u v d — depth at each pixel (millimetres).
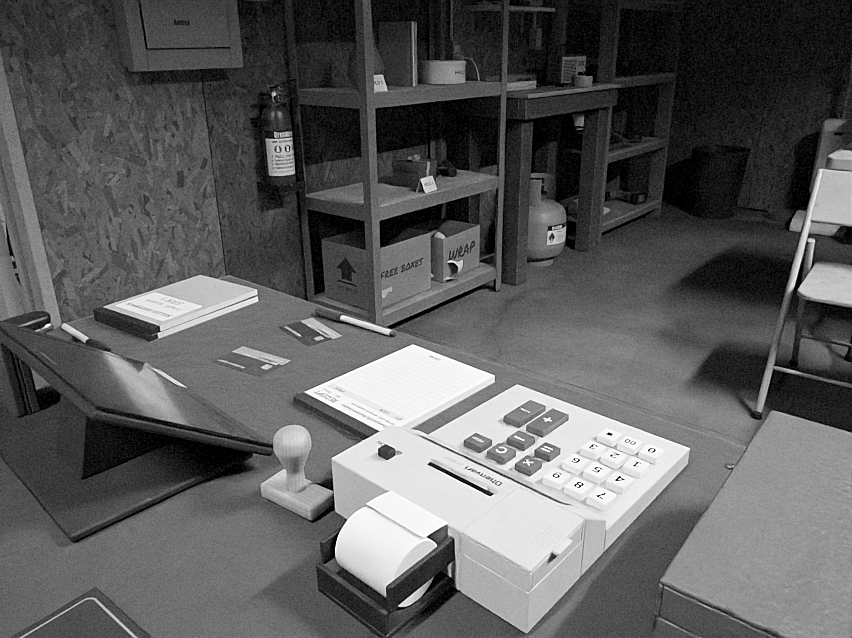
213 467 634
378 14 2860
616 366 2526
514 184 3187
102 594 500
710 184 4489
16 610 490
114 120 2130
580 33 4123
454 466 551
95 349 746
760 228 4339
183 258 2425
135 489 604
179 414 599
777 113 4514
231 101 2427
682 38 4756
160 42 2082
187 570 526
